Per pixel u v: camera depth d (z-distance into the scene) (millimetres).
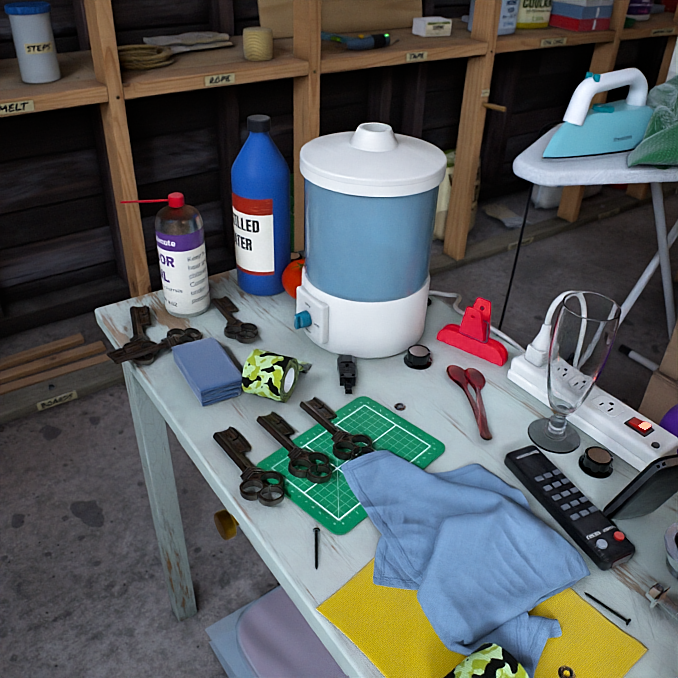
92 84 1568
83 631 1334
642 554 631
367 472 695
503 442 757
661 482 591
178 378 834
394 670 526
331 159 767
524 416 795
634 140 1225
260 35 1784
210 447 734
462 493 659
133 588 1423
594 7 2454
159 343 872
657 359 2206
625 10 2517
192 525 1572
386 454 714
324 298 844
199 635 1338
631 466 730
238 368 855
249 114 2420
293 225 2386
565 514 647
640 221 3162
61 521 1565
